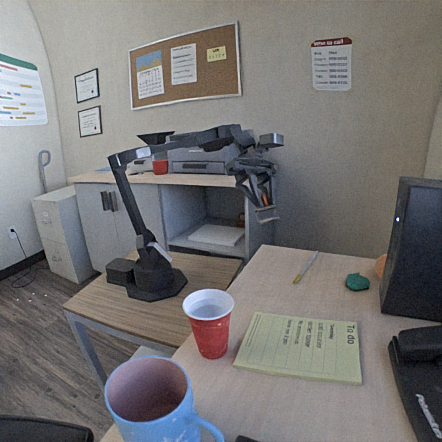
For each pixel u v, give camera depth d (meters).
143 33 1.652
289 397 0.346
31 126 2.108
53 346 1.330
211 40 1.478
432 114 1.146
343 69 1.251
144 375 0.304
